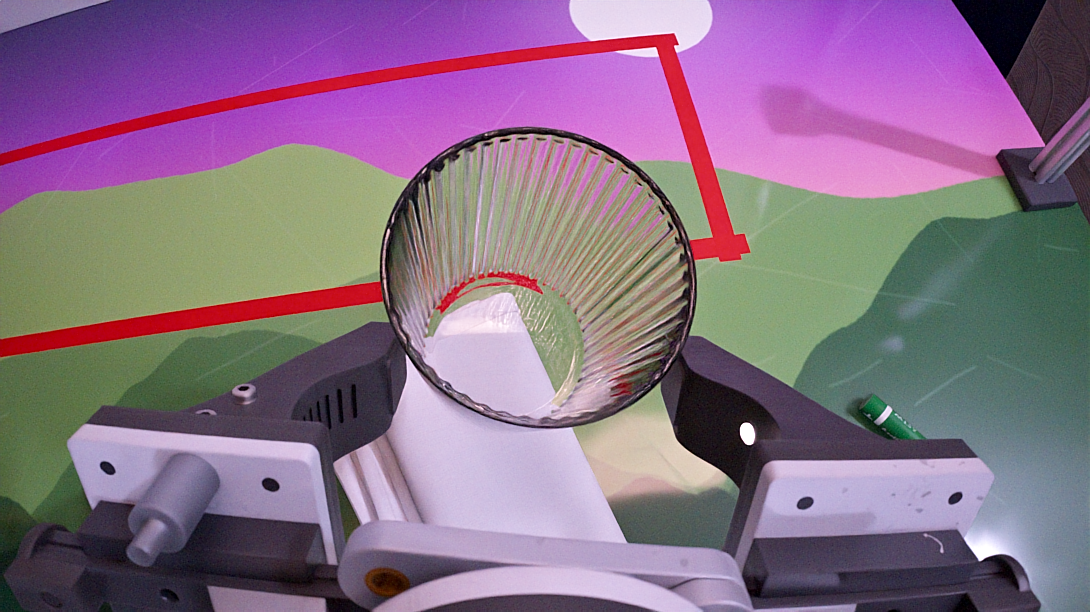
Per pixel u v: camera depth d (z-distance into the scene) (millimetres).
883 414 386
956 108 516
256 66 559
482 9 578
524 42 556
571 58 546
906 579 94
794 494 95
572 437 353
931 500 96
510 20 570
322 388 133
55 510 386
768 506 96
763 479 97
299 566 90
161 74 563
